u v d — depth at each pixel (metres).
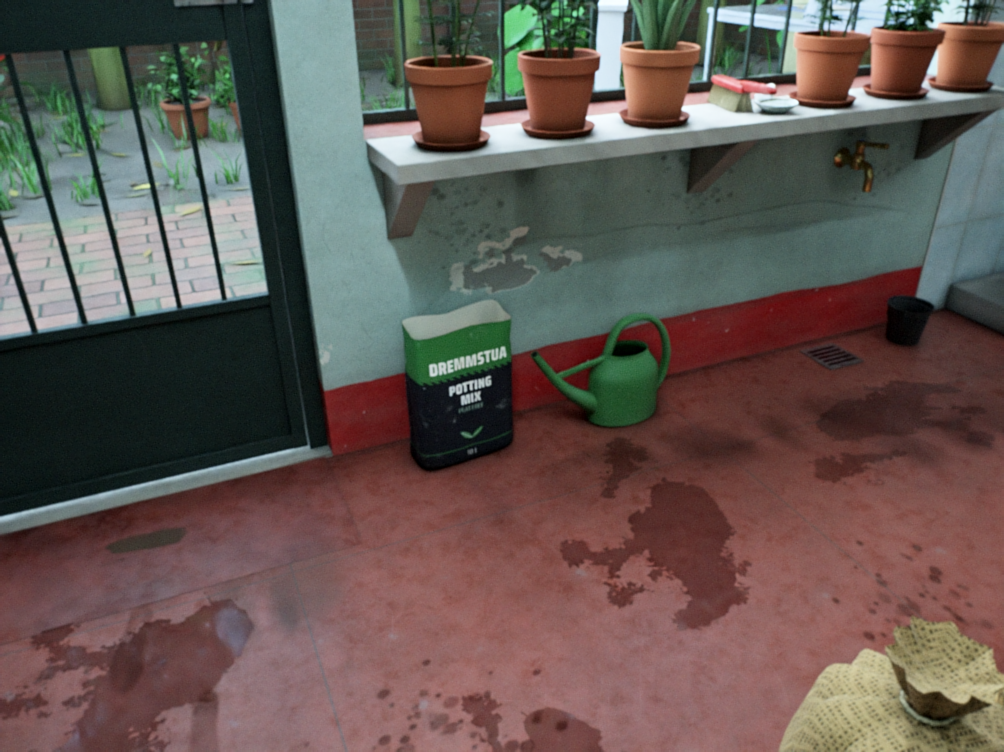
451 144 1.545
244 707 1.337
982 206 2.542
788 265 2.312
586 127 1.718
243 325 1.798
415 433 1.897
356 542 1.692
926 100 1.974
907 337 2.435
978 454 1.950
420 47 6.383
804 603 1.529
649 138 1.677
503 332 1.832
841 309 2.487
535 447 1.997
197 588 1.579
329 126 1.621
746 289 2.287
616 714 1.319
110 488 1.831
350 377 1.896
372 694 1.358
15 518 1.774
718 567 1.618
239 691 1.366
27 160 4.421
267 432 1.942
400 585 1.583
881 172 2.297
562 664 1.410
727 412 2.130
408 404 1.886
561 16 1.626
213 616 1.516
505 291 1.964
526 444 2.009
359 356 1.881
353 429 1.963
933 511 1.763
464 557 1.651
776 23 3.714
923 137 2.278
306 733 1.293
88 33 1.430
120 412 1.772
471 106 1.535
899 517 1.747
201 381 1.817
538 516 1.764
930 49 1.921
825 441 2.006
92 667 1.413
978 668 0.878
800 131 1.830
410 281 1.848
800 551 1.656
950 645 0.908
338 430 1.947
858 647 1.435
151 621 1.506
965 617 1.493
